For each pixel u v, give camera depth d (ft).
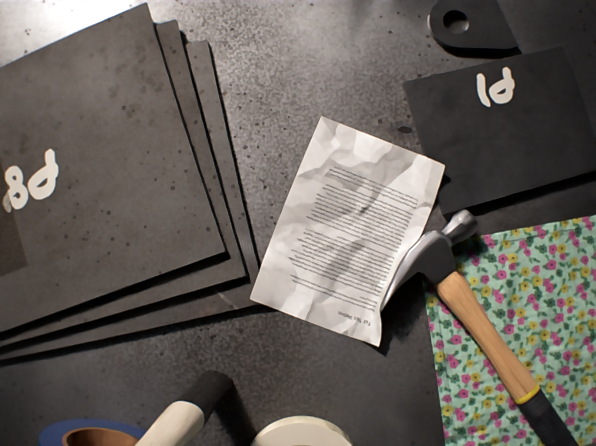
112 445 1.687
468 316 1.701
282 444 1.692
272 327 1.793
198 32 1.856
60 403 1.790
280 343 1.789
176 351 1.794
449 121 1.788
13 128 1.770
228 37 1.852
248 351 1.790
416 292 1.791
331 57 1.841
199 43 1.826
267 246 1.808
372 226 1.804
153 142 1.756
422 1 1.848
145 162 1.753
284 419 1.757
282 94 1.837
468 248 1.792
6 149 1.766
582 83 1.821
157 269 1.732
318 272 1.798
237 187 1.795
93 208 1.747
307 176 1.817
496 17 1.807
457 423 1.759
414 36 1.841
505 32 1.803
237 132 1.832
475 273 1.787
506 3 1.843
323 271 1.798
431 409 1.767
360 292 1.792
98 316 1.753
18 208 1.752
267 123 1.832
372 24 1.846
